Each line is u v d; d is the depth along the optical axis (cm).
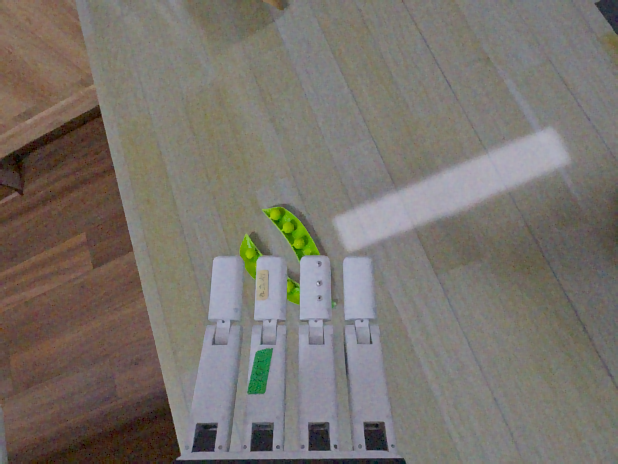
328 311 17.1
